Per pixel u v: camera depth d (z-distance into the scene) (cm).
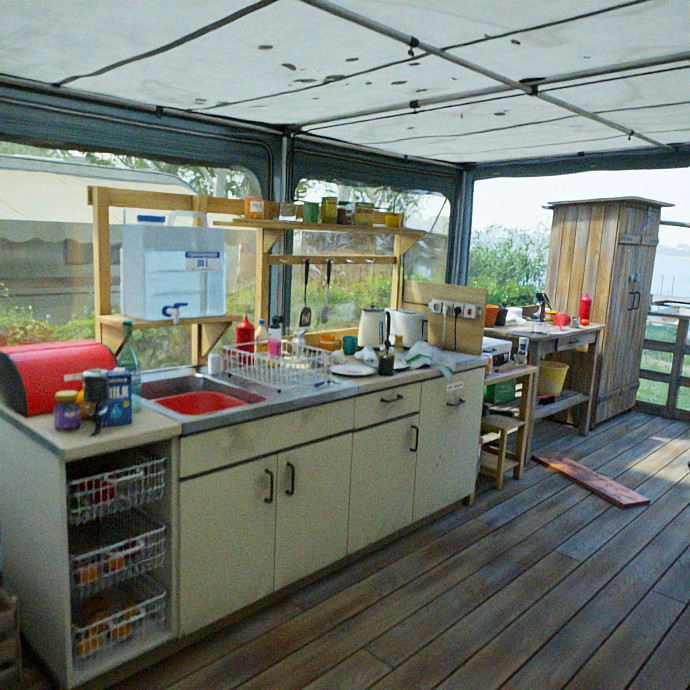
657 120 246.0
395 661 214.5
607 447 451.4
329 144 310.9
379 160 339.8
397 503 283.9
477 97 224.1
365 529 269.4
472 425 322.0
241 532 217.4
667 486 383.6
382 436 267.6
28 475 185.5
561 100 215.7
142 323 215.9
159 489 201.4
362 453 259.5
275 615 236.7
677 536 318.0
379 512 274.9
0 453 201.7
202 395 239.2
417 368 285.1
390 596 252.9
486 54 171.5
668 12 137.7
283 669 208.0
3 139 208.2
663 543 309.7
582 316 458.3
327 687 200.8
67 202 599.0
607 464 416.6
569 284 488.5
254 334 265.5
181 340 510.3
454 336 333.8
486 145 307.4
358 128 280.4
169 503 197.8
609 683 209.1
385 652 218.9
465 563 281.4
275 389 237.2
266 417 217.2
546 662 218.0
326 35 154.1
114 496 189.9
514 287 954.2
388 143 311.8
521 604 251.9
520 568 279.3
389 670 210.0
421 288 345.8
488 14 139.5
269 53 167.1
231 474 209.9
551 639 230.8
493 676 209.6
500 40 158.2
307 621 234.0
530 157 362.5
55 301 708.4
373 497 269.9
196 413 238.0
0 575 227.4
